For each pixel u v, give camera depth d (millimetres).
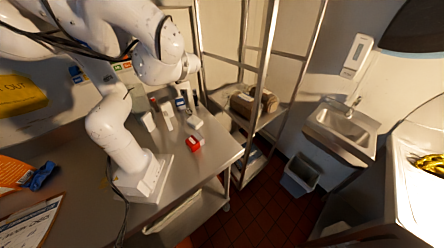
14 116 402
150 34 153
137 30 146
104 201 356
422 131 427
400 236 259
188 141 509
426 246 233
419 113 425
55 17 117
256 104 502
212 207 891
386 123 546
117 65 557
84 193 370
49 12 112
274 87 1206
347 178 811
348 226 578
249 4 894
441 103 384
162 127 642
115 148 273
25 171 384
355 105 621
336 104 769
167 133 605
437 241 234
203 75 888
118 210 339
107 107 256
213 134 589
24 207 315
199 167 456
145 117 566
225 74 1108
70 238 266
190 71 283
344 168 847
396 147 453
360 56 526
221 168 462
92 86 565
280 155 1459
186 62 247
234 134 1565
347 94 699
